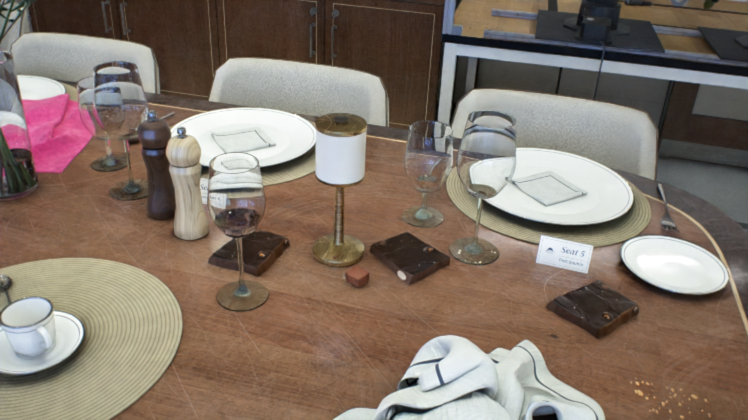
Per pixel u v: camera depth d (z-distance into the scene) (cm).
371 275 101.8
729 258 110.2
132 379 80.4
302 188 125.1
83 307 91.7
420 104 303.5
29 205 115.4
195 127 143.5
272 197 121.6
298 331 89.9
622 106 152.8
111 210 115.2
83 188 121.5
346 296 97.0
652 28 220.2
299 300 95.7
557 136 156.9
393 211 119.0
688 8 262.7
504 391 75.2
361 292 98.0
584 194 124.8
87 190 120.9
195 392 79.5
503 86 336.4
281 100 171.5
